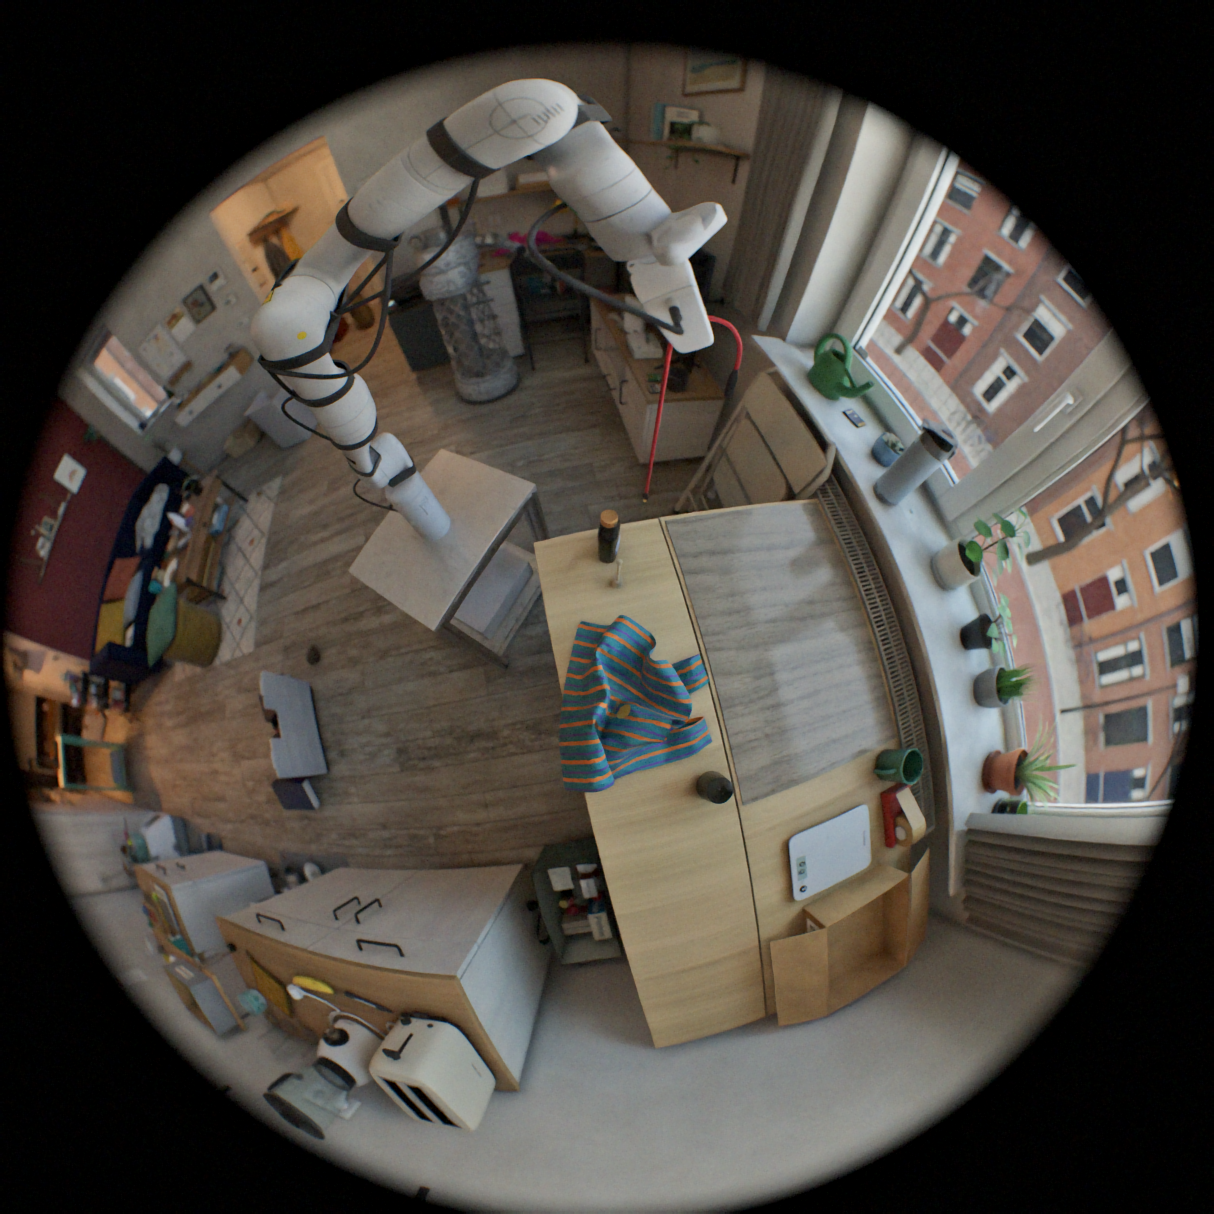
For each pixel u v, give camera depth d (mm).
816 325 737
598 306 1416
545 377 1898
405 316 1462
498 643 1322
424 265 201
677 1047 461
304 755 1166
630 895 588
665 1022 489
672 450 1520
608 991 757
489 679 1438
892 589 767
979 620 509
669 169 673
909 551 628
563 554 764
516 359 1965
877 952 494
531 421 1790
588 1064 438
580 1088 352
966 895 394
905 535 638
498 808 1307
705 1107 242
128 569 1099
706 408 1272
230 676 1434
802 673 690
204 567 1454
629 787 645
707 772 620
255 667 1450
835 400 751
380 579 831
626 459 1707
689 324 226
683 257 168
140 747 1252
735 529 774
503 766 1350
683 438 1446
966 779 491
